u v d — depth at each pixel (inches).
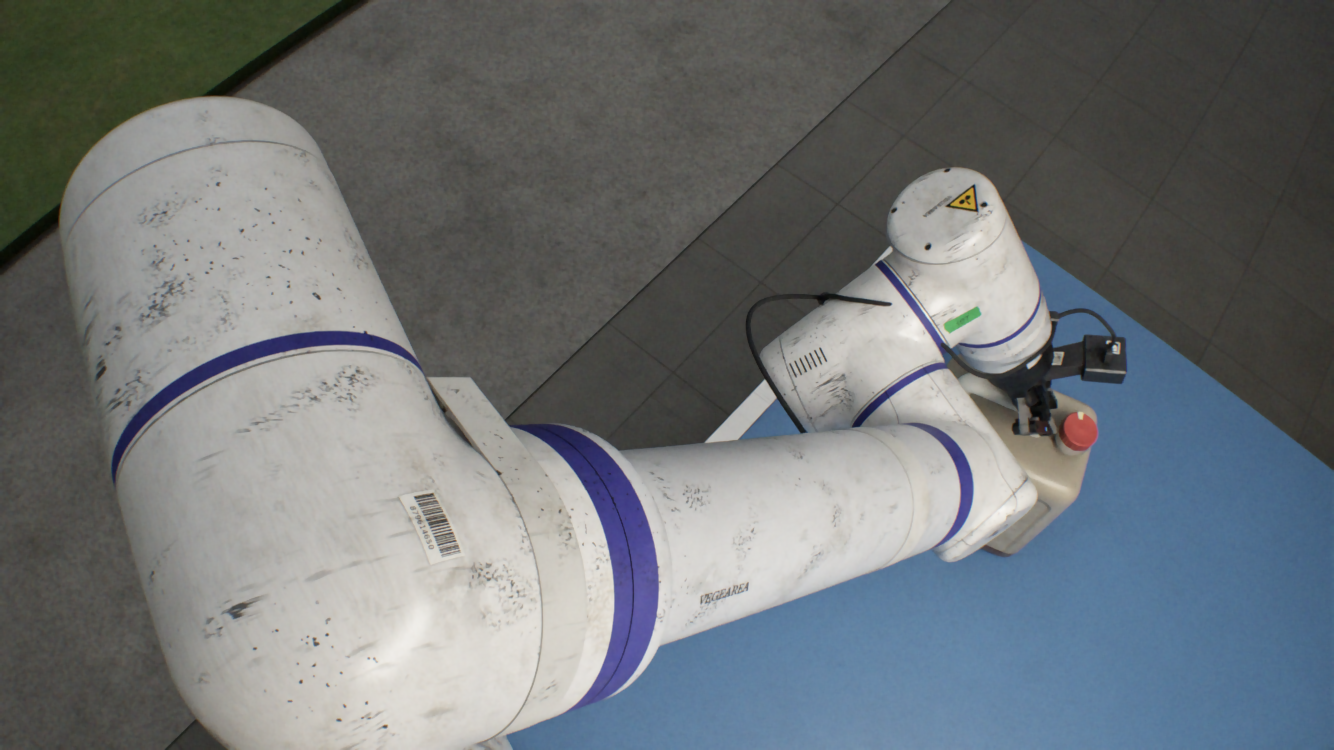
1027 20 113.04
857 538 21.53
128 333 12.91
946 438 27.24
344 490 11.76
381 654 11.14
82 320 13.90
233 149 14.70
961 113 104.00
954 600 45.54
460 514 12.68
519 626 12.82
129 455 12.38
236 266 13.30
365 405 12.79
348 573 11.18
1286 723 42.10
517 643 12.81
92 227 14.01
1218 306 92.05
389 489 12.08
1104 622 44.97
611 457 15.82
